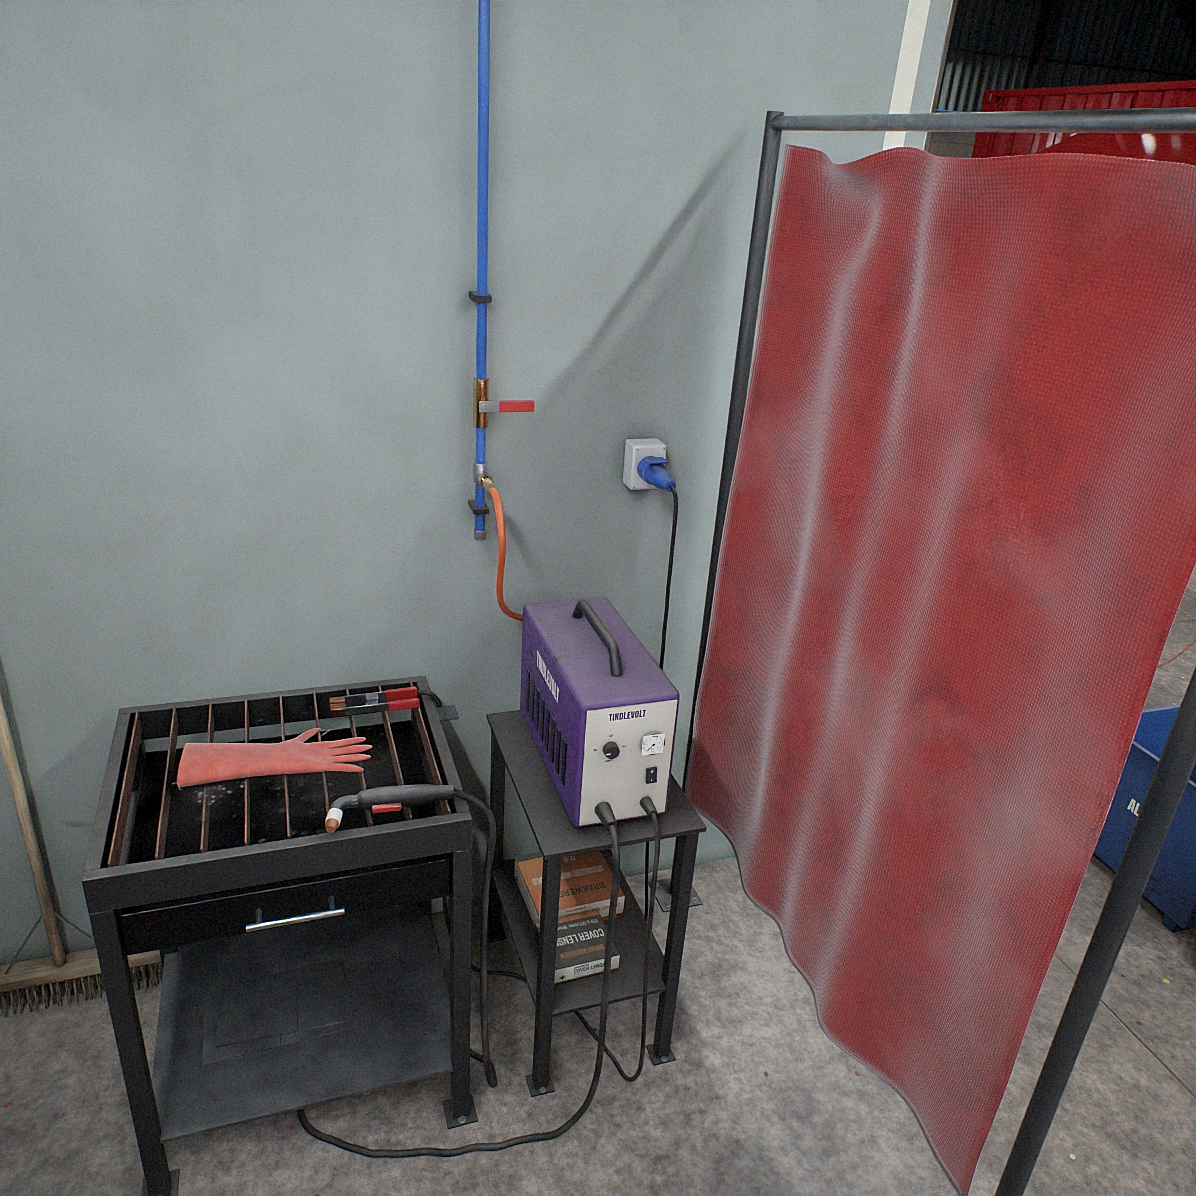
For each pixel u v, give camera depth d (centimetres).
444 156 176.8
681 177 192.5
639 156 188.1
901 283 153.3
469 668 226.0
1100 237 118.1
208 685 206.6
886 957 169.0
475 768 239.1
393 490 201.1
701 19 181.0
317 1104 187.9
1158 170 110.3
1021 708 136.9
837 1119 208.1
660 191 192.3
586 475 214.1
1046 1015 237.9
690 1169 195.7
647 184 190.9
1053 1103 134.3
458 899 175.7
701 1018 229.8
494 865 237.8
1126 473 116.7
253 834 187.5
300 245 175.4
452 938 180.4
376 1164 192.4
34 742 199.7
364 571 206.9
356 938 225.8
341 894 168.0
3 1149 190.7
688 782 241.9
